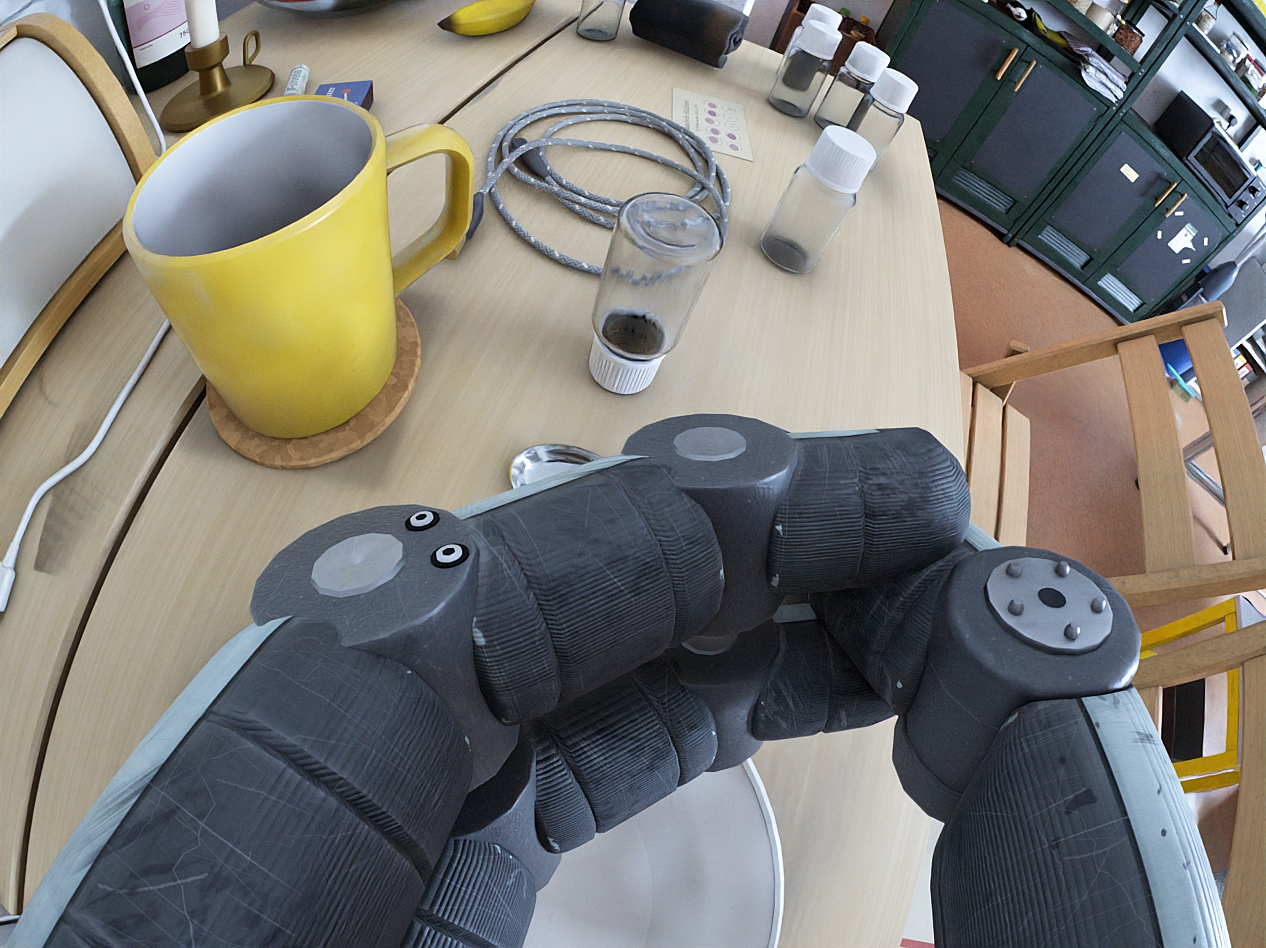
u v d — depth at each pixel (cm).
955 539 6.6
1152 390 49.5
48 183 14.1
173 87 27.8
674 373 24.9
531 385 23.0
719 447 6.8
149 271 10.6
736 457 6.6
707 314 26.9
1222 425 39.6
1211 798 104.7
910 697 6.6
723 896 15.0
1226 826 101.2
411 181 26.8
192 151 12.8
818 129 39.2
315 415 18.2
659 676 7.7
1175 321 49.5
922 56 138.9
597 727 7.0
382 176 13.9
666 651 8.2
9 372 15.4
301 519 18.6
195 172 13.5
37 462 15.9
